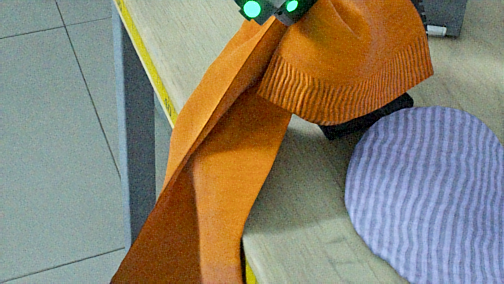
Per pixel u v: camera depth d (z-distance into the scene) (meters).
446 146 0.362
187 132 0.397
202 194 0.384
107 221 1.345
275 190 0.372
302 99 0.355
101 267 1.271
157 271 0.457
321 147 0.395
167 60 0.443
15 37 1.727
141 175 0.868
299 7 0.339
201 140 0.384
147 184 0.879
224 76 0.384
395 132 0.373
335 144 0.397
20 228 1.326
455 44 0.465
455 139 0.364
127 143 0.833
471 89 0.434
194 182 0.397
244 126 0.382
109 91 1.601
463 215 0.346
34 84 1.609
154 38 0.458
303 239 0.350
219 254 0.364
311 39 0.343
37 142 1.483
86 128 1.517
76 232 1.324
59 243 1.305
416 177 0.354
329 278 0.335
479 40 0.469
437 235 0.341
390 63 0.365
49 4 1.826
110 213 1.358
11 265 1.268
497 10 0.494
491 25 0.481
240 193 0.361
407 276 0.333
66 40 1.726
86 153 1.466
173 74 0.434
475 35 0.473
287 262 0.340
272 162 0.364
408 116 0.379
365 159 0.368
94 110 1.557
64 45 1.712
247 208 0.354
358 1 0.357
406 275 0.334
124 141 0.835
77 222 1.340
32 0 1.836
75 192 1.392
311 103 0.354
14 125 1.515
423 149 0.363
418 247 0.339
